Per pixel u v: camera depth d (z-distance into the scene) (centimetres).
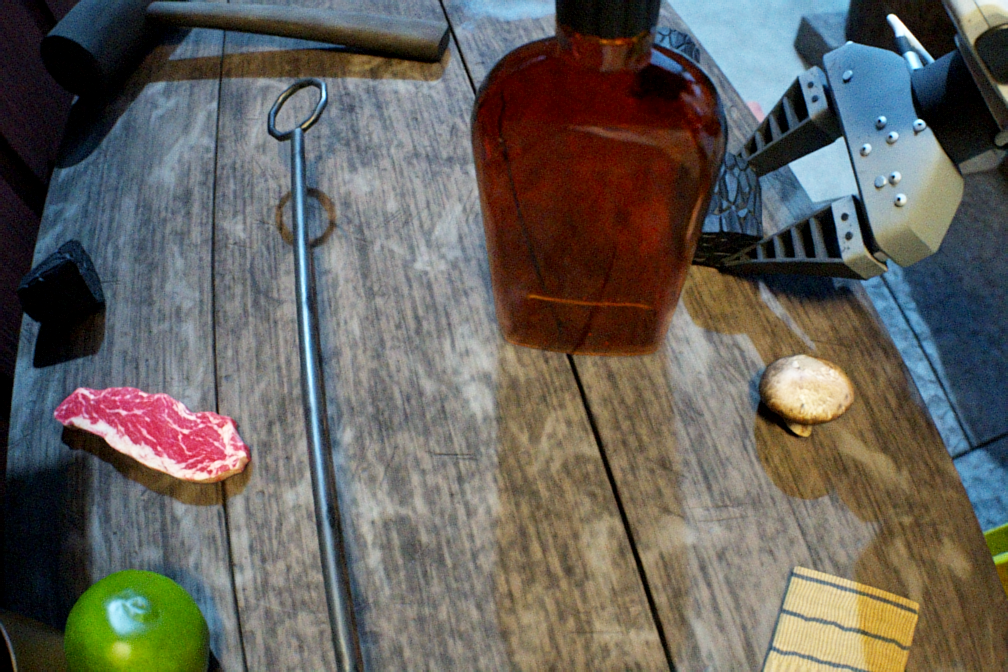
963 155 24.3
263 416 34.0
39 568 30.4
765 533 29.5
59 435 34.2
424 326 35.9
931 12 113.3
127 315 37.8
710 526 29.9
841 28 151.6
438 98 44.6
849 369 33.1
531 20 48.6
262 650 28.3
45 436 34.2
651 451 31.8
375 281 37.5
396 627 28.7
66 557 30.7
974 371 116.5
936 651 25.9
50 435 34.2
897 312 123.9
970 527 28.5
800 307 35.1
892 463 30.5
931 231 25.3
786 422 31.0
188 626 24.5
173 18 47.3
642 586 28.9
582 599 28.8
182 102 47.4
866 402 32.2
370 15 46.0
